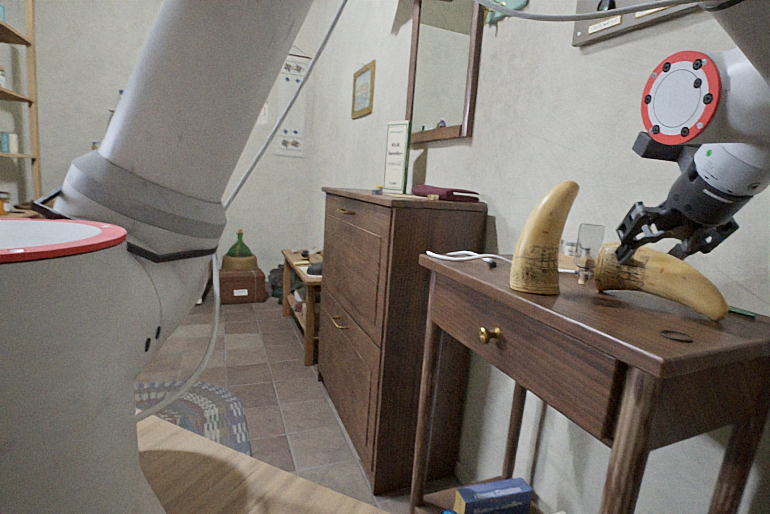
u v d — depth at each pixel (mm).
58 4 2653
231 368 1950
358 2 2311
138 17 2845
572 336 476
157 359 1976
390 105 1875
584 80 873
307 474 1291
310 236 3496
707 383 462
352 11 2415
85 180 258
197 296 358
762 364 508
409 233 1096
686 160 496
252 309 2812
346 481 1273
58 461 164
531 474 1021
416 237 1106
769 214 567
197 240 295
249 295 2925
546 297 570
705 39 643
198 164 282
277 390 1785
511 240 1100
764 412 521
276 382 1853
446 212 1126
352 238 1379
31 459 155
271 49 287
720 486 561
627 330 451
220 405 1625
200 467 333
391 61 1864
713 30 631
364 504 309
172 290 277
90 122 2860
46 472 160
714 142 354
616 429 445
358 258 1320
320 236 3154
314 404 1699
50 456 161
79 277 164
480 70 1227
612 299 585
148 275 248
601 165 836
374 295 1185
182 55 260
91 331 172
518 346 580
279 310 2835
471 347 689
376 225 1181
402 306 1131
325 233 1741
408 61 1696
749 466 537
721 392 479
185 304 312
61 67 2731
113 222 259
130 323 209
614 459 440
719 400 481
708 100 317
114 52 2833
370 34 2124
